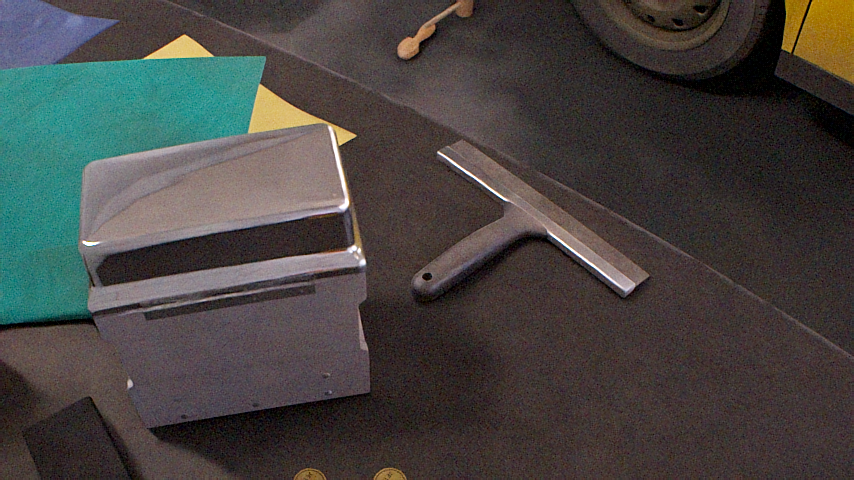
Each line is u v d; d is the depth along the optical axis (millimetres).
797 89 2201
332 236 552
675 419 695
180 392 665
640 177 2027
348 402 714
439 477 679
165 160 558
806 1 1673
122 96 915
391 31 2337
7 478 694
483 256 758
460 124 2131
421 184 829
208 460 694
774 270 1881
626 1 2097
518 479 676
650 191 2004
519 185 815
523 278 769
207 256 549
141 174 553
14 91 936
